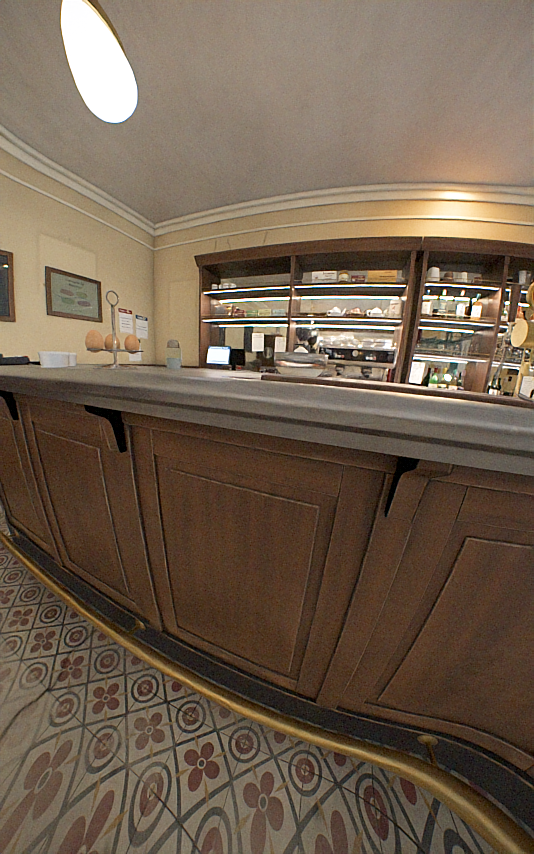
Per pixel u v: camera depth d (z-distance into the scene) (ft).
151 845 1.226
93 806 1.318
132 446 1.853
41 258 5.821
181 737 1.775
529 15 2.637
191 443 1.635
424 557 1.244
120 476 1.962
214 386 0.927
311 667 1.797
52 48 3.006
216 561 1.857
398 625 1.405
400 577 1.323
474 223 5.801
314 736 1.497
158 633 2.495
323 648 1.687
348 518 1.353
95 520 2.416
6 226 4.722
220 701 1.758
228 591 1.903
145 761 1.537
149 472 1.866
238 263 7.984
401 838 1.288
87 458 2.176
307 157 5.548
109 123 4.208
